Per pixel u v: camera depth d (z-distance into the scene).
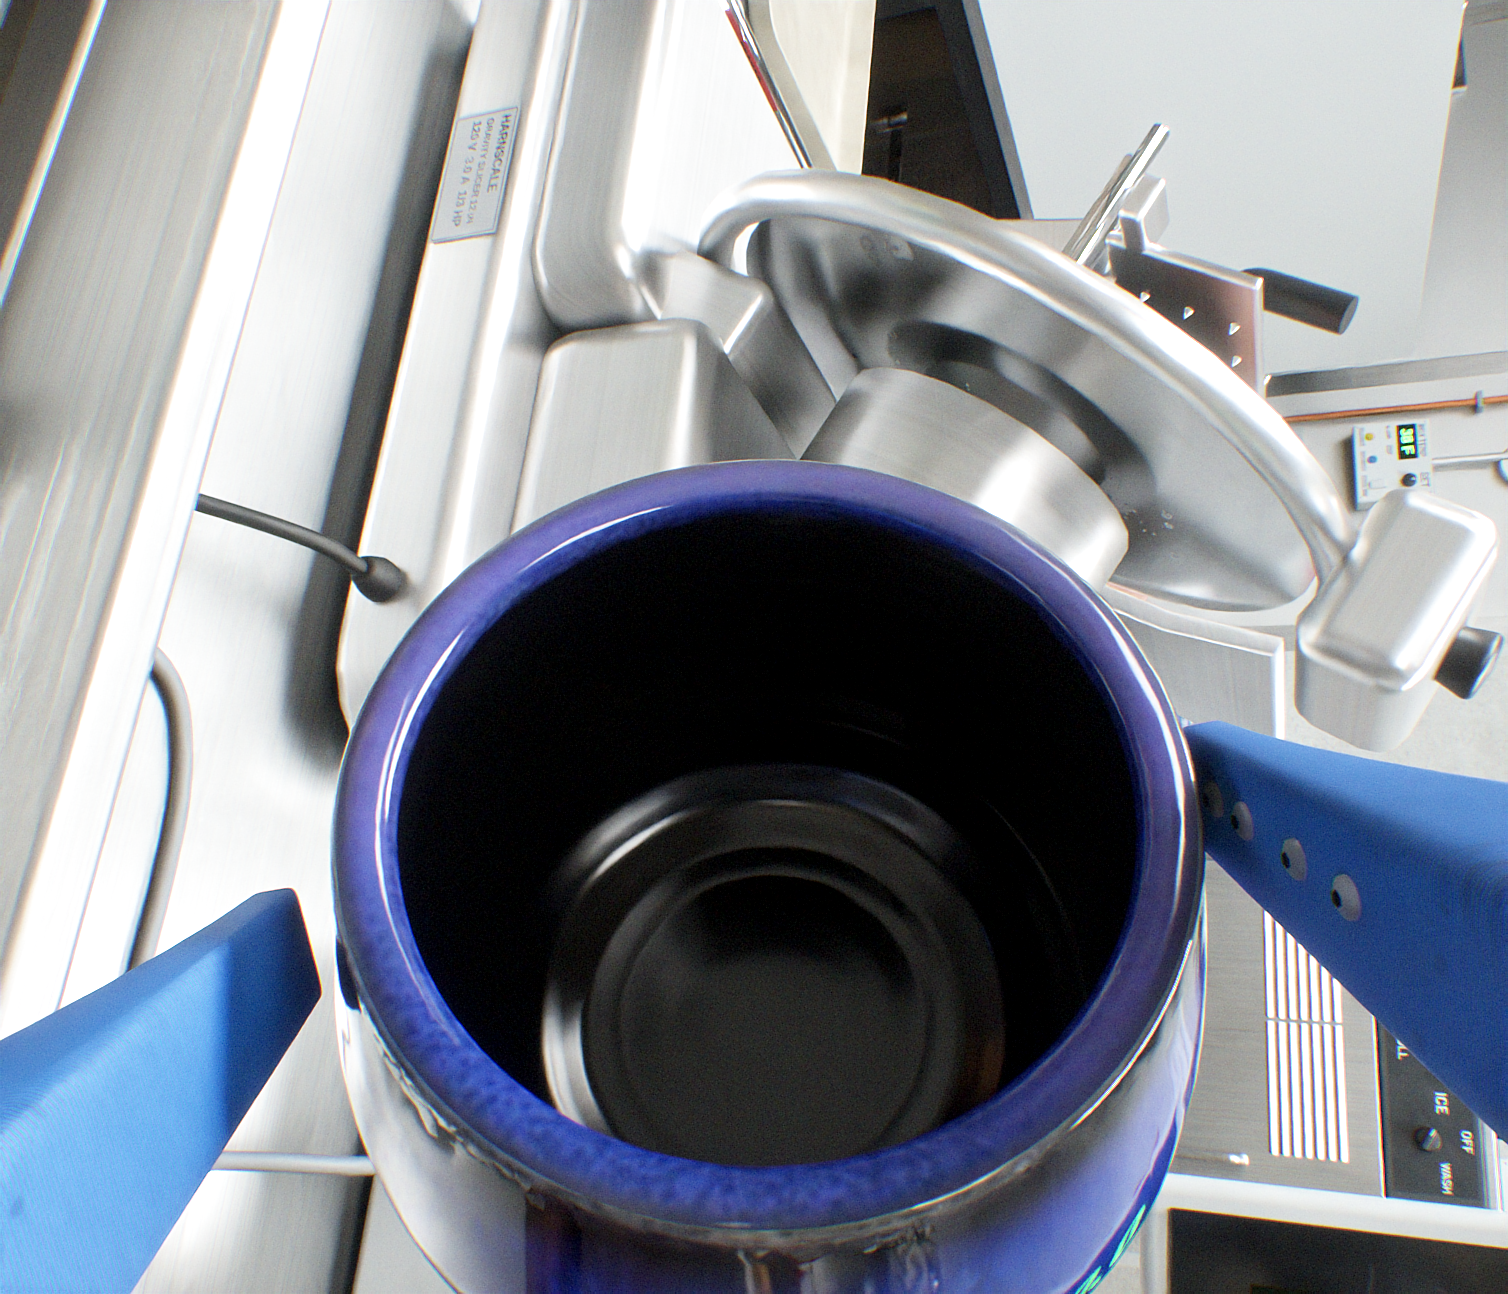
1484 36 3.050
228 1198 0.486
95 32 0.444
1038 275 0.431
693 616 0.135
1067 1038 0.084
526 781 0.141
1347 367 2.893
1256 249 2.268
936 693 0.142
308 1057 0.529
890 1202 0.078
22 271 0.409
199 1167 0.083
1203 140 2.047
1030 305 0.471
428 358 0.548
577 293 0.562
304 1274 0.523
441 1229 0.096
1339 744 2.624
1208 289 0.744
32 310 0.399
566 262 0.558
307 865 0.532
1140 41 1.884
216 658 0.489
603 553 0.113
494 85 0.594
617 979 0.142
